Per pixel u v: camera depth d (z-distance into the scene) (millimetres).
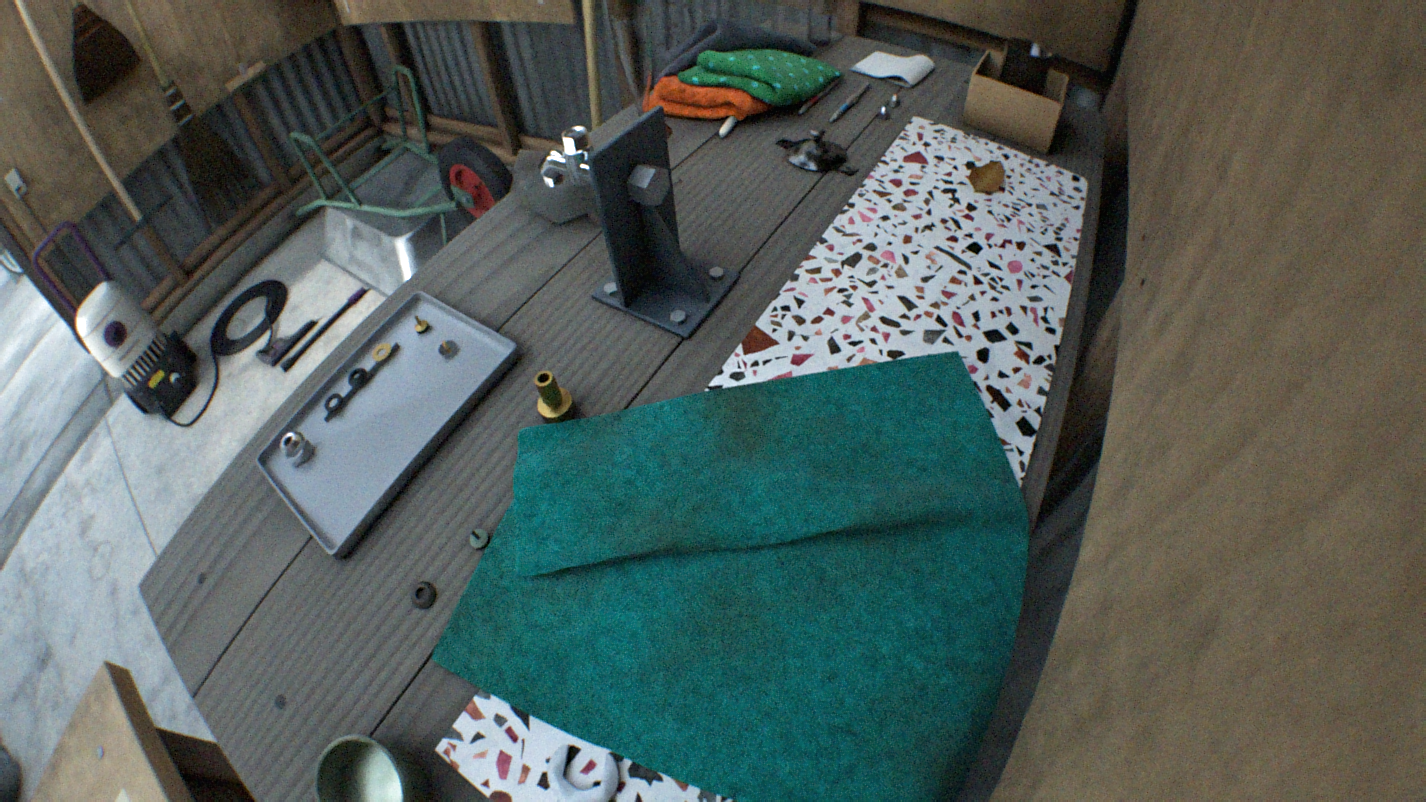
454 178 1529
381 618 364
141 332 1312
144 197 1438
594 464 416
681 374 483
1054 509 631
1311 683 69
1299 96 139
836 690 325
